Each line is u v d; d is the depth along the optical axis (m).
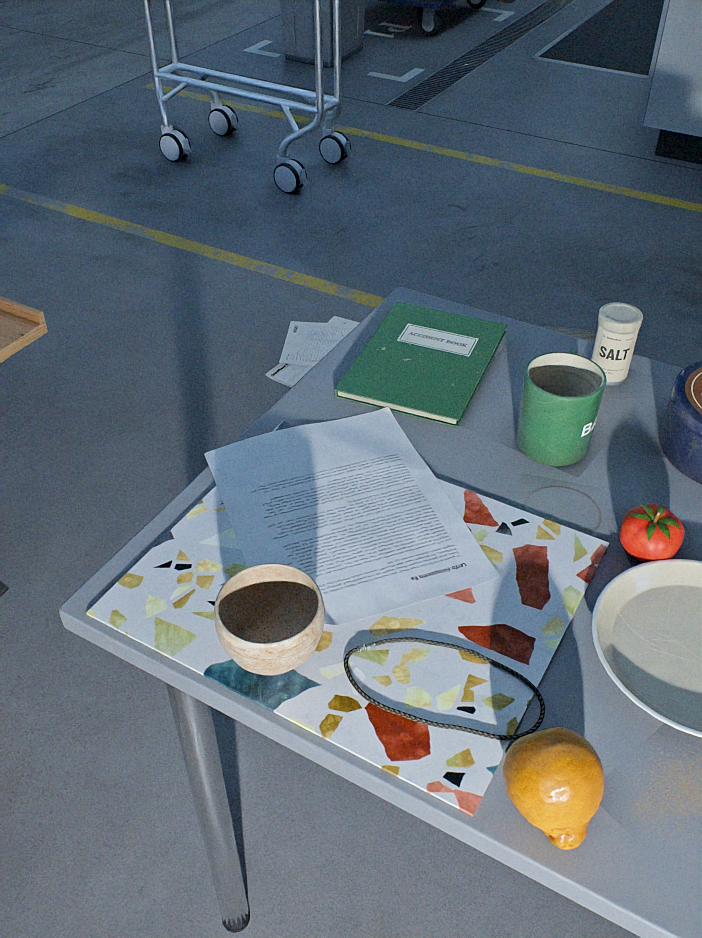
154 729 1.544
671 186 3.196
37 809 1.435
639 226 2.963
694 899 0.609
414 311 1.150
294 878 1.353
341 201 3.100
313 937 1.290
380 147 3.456
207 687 0.736
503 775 0.644
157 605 0.796
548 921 1.307
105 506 1.959
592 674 0.746
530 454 0.941
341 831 1.408
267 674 0.718
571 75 4.086
